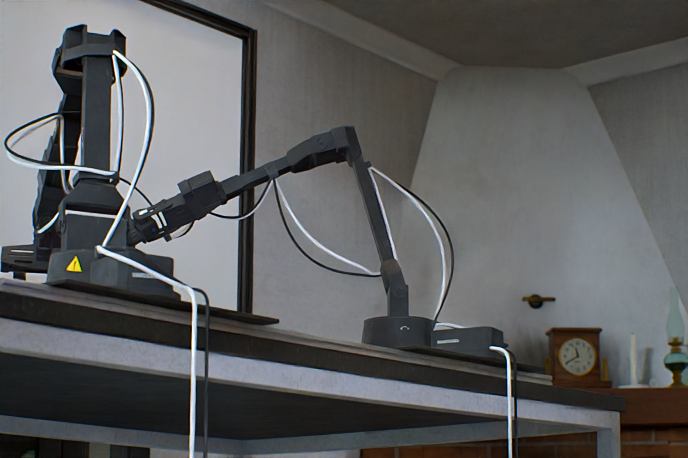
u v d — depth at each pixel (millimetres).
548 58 5722
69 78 2056
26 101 2992
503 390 2318
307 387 1956
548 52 5653
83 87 1977
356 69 5340
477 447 4945
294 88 5033
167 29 3366
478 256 5356
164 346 1759
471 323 5208
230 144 3477
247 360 1872
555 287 5310
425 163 5554
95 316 1666
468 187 5511
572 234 5435
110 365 1704
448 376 2203
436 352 2166
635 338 5222
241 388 2227
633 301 5302
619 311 5276
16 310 1575
